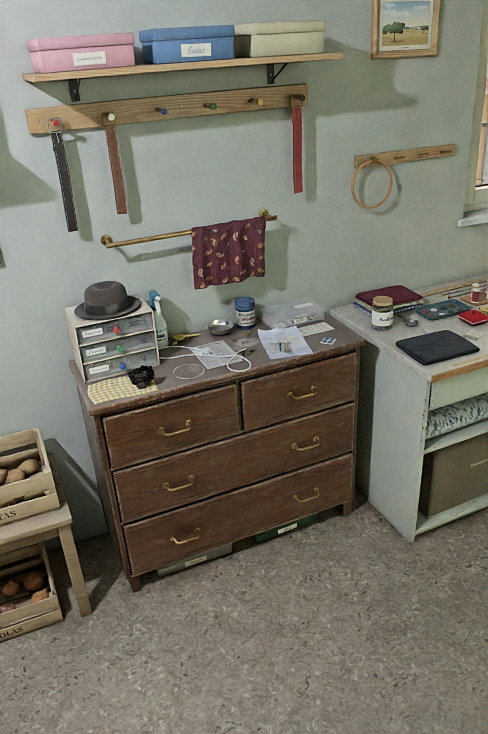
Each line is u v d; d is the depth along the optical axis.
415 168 2.397
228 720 1.781
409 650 1.955
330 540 2.409
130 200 2.001
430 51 2.200
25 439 2.126
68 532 1.965
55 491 1.937
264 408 2.094
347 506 2.502
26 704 1.851
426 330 2.263
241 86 1.994
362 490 2.627
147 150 1.958
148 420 1.926
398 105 2.253
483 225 2.659
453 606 2.097
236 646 2.005
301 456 2.256
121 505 2.018
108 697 1.863
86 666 1.963
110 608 2.167
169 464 2.029
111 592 2.232
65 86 1.785
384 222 2.442
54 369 2.134
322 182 2.258
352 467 2.412
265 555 2.357
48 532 1.946
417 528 2.356
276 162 2.153
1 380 2.072
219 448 2.084
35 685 1.908
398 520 2.406
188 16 1.841
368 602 2.134
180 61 1.673
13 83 1.727
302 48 1.795
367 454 2.514
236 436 2.106
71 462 2.313
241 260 2.142
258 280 2.318
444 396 2.067
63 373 2.154
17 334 2.031
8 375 2.075
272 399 2.092
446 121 2.365
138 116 1.884
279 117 2.089
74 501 2.389
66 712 1.824
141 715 1.807
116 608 2.166
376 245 2.472
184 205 2.082
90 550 2.426
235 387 2.010
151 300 2.102
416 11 2.122
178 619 2.112
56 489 2.058
